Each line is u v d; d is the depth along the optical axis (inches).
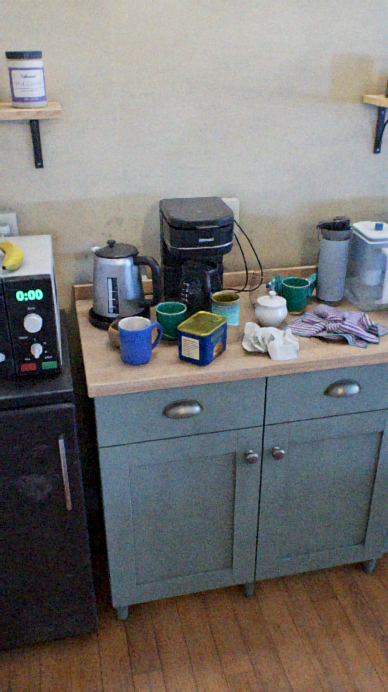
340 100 71.38
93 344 62.86
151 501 64.75
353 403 64.62
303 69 68.89
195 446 62.44
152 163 69.73
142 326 60.01
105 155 68.17
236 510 67.65
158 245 74.23
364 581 78.63
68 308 75.21
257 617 73.81
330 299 70.82
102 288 64.63
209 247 62.02
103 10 61.87
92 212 70.65
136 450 61.00
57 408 56.52
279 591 77.23
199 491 65.63
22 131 65.18
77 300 73.12
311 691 65.54
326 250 68.62
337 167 74.97
